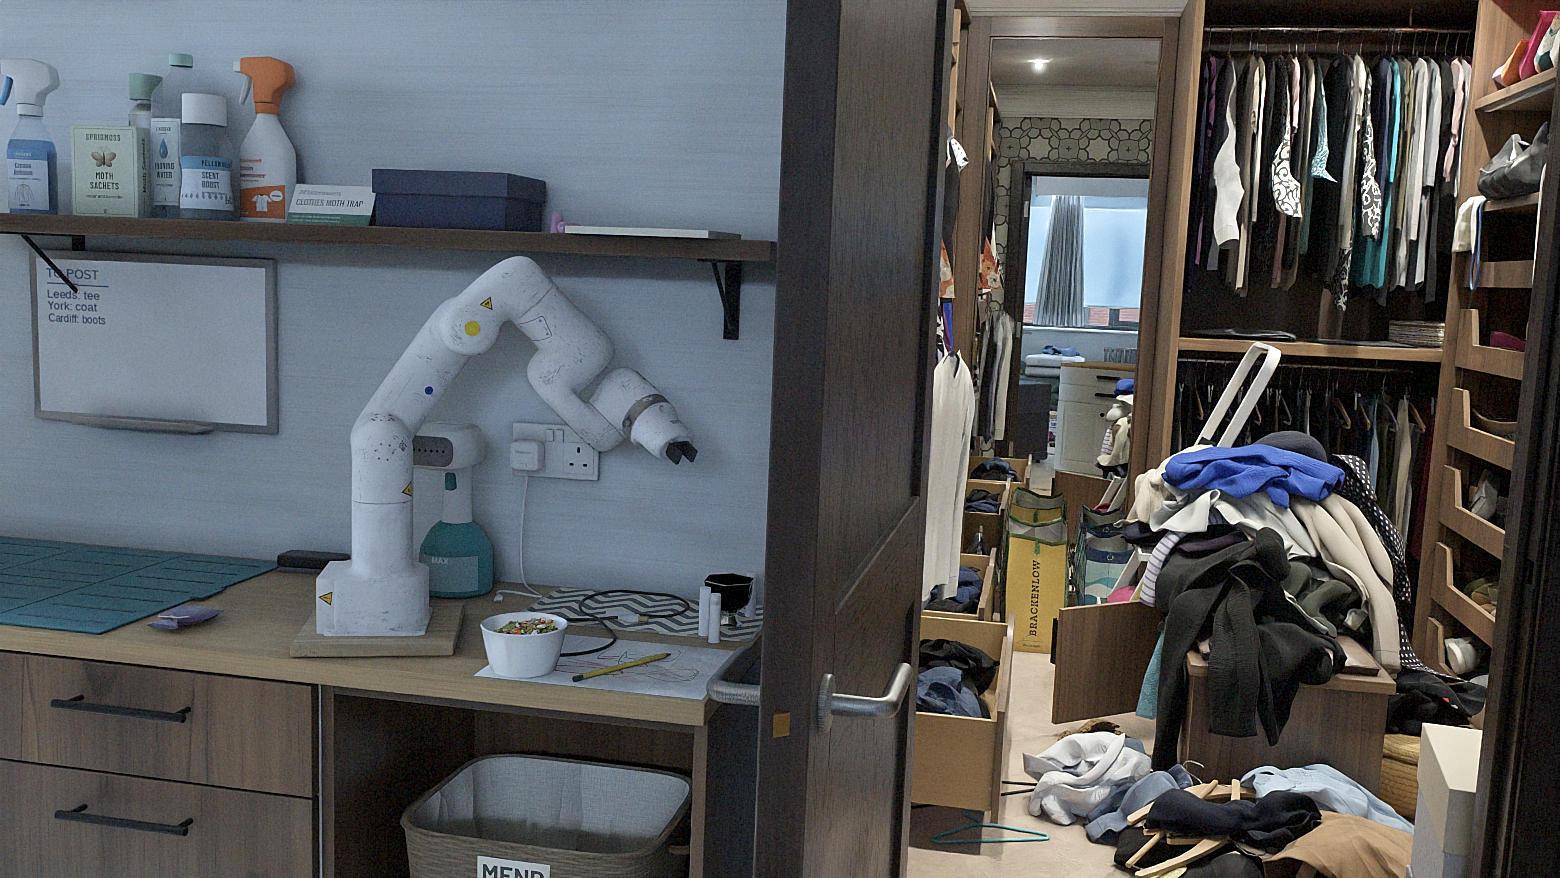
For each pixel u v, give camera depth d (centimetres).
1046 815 339.3
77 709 170.3
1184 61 471.9
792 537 108.5
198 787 172.5
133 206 201.6
